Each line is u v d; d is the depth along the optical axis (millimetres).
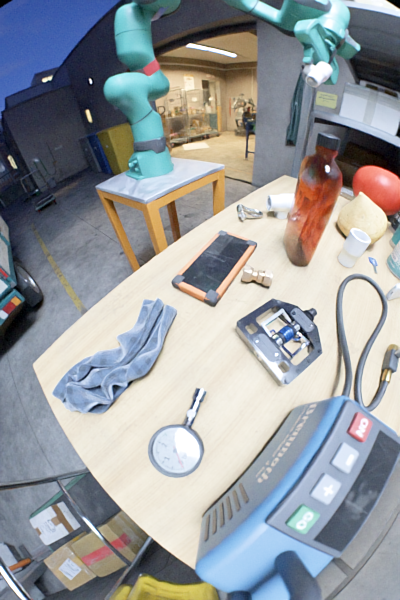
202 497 145
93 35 1052
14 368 1112
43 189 3862
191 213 1987
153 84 347
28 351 1194
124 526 425
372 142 978
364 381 192
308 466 83
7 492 560
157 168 580
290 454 106
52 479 374
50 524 378
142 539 408
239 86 4122
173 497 146
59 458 775
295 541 54
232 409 199
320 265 308
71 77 2155
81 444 179
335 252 325
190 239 367
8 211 3792
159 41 1085
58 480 394
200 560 57
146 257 1631
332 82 218
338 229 369
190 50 2293
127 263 1613
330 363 214
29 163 3103
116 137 2489
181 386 218
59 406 206
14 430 840
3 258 883
